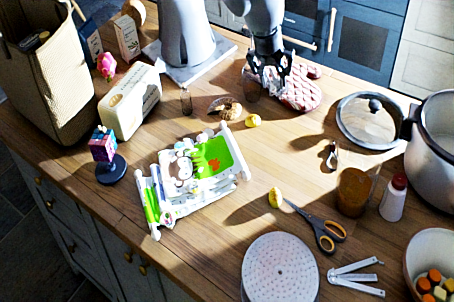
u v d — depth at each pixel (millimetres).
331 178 1133
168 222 1059
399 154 1167
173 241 1047
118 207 1134
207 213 1094
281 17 898
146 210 1081
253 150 1229
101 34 1749
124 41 1518
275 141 1245
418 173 1026
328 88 1384
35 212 2356
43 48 1086
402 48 2407
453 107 1084
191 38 1470
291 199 1099
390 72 2520
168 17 1446
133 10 1670
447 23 2185
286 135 1257
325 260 974
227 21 3198
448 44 2230
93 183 1200
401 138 1057
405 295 903
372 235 1006
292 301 847
